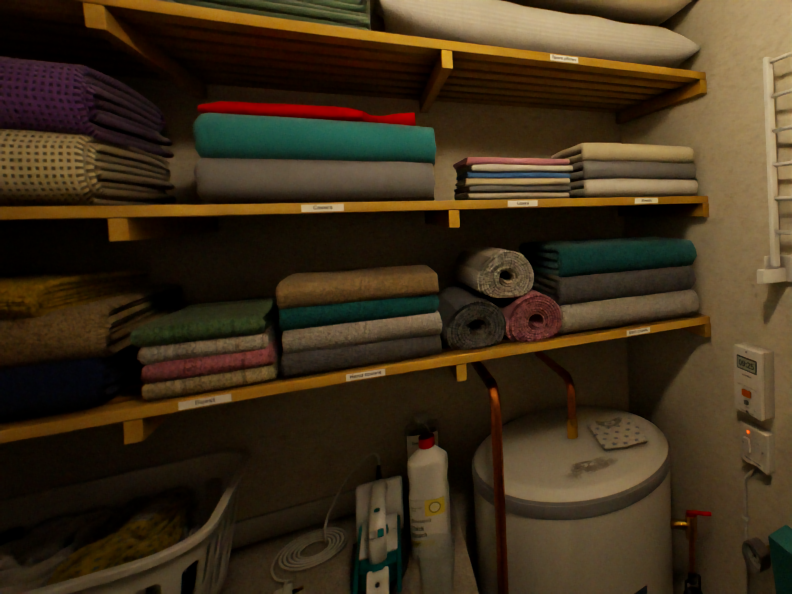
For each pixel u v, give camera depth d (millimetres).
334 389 1242
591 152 1068
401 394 1314
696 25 1206
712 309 1206
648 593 1092
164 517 929
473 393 1401
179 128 1090
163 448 1099
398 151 897
